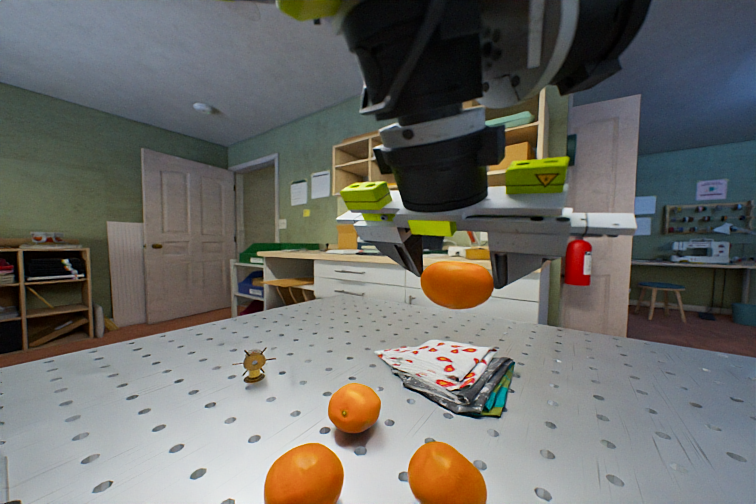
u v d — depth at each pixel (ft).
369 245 5.214
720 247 8.779
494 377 1.262
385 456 0.856
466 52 0.364
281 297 5.947
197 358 1.564
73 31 4.561
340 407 0.931
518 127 3.665
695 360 1.591
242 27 4.447
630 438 0.945
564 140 4.184
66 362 1.500
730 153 9.308
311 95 6.487
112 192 7.581
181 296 8.443
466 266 0.685
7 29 4.529
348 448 0.889
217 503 0.698
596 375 1.398
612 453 0.876
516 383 1.312
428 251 4.903
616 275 4.688
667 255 10.261
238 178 10.111
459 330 2.107
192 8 4.093
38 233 6.003
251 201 10.905
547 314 4.242
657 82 5.860
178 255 8.322
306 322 2.286
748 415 1.078
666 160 10.193
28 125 6.368
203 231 8.997
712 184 9.562
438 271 0.690
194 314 8.803
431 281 0.689
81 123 7.053
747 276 8.960
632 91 6.211
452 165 0.459
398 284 3.682
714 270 9.603
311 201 7.535
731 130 8.268
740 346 6.458
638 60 5.167
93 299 7.357
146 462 0.826
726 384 1.318
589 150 4.810
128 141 7.813
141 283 7.974
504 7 0.385
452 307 0.688
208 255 9.147
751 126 7.980
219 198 9.433
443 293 0.668
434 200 0.512
